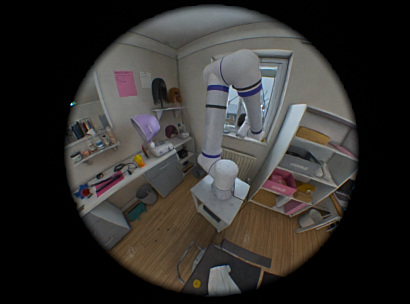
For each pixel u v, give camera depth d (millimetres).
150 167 789
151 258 486
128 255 427
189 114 1382
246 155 1100
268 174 786
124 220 685
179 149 1688
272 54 518
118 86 528
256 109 389
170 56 821
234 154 1203
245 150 1174
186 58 873
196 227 869
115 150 702
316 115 515
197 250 643
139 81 685
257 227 843
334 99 356
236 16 294
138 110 815
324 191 516
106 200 637
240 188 642
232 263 341
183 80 1091
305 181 838
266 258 266
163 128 1231
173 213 996
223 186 485
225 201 547
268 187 867
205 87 998
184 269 461
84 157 396
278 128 805
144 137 857
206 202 538
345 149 345
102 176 545
